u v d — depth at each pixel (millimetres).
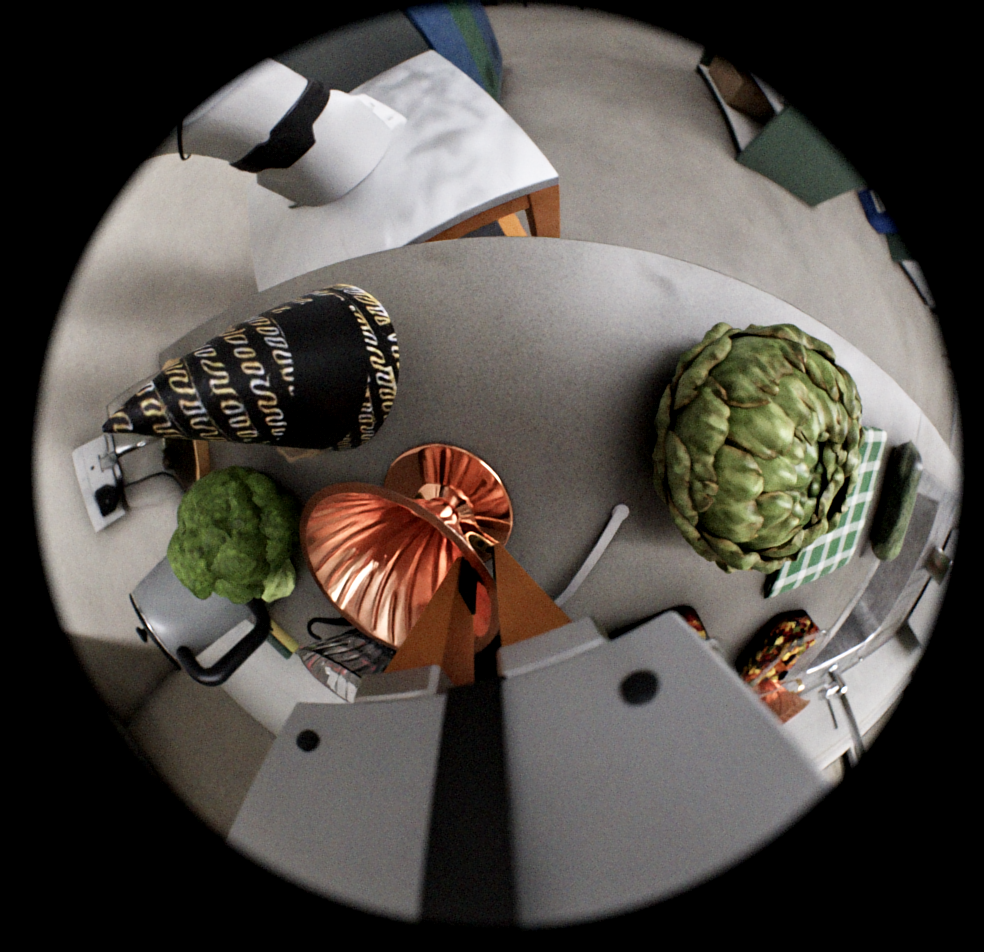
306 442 157
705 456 91
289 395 121
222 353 86
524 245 140
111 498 156
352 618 152
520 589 93
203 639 181
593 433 171
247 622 453
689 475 98
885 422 91
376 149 163
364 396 165
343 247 225
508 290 152
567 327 153
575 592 214
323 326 131
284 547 195
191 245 221
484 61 266
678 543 183
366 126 128
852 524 127
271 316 111
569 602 219
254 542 169
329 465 220
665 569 192
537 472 187
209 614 199
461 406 182
